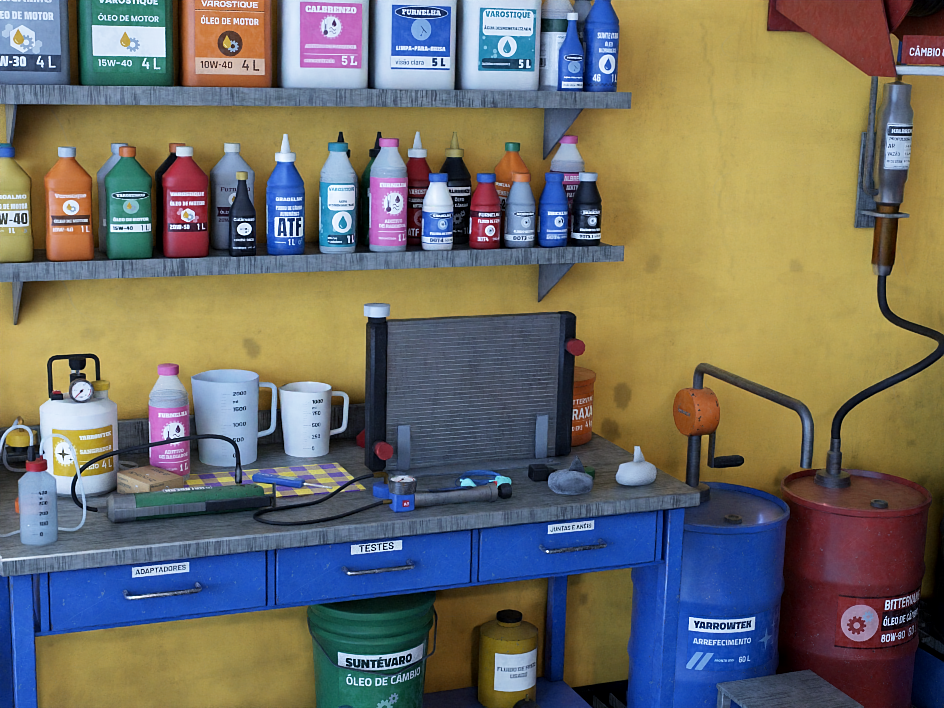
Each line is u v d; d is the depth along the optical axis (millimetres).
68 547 2870
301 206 3339
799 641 3915
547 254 3540
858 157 4115
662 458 4081
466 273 3759
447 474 3407
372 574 3113
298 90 3243
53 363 3430
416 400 3406
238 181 3295
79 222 3180
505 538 3210
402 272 3696
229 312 3556
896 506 3856
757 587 3675
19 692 2889
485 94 3402
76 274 3150
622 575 4110
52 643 3562
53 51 3118
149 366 3512
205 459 3443
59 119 3326
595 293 3903
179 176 3239
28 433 3156
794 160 4042
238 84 3274
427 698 3893
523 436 3521
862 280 4203
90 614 2909
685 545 3646
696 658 3690
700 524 3622
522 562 3237
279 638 3774
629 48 3797
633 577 3811
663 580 3393
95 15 3136
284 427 3527
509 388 3482
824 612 3856
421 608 3507
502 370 3469
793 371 4180
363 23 3338
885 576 3813
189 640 3687
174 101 3151
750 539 3634
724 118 3937
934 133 4191
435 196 3458
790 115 4009
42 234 3363
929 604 4392
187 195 3253
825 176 4088
